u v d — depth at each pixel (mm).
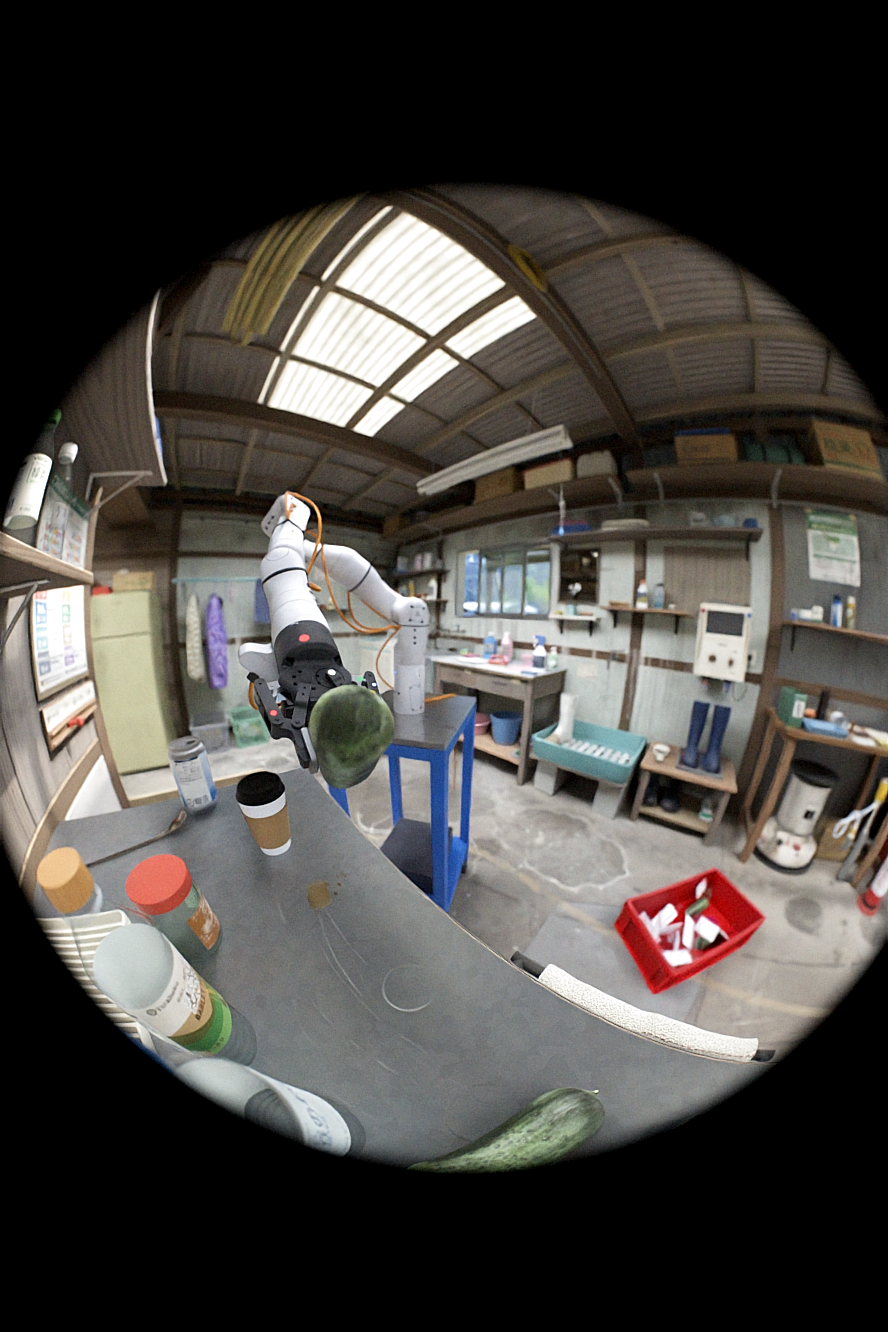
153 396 585
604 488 1662
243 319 389
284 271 247
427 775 2083
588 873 1156
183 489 1723
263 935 191
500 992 171
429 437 1892
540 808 1708
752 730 1306
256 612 2207
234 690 2436
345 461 2108
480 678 2122
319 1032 114
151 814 295
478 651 2806
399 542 3470
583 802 1754
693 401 1066
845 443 430
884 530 487
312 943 199
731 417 1045
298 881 274
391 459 1823
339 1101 57
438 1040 126
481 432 1843
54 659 232
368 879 298
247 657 286
